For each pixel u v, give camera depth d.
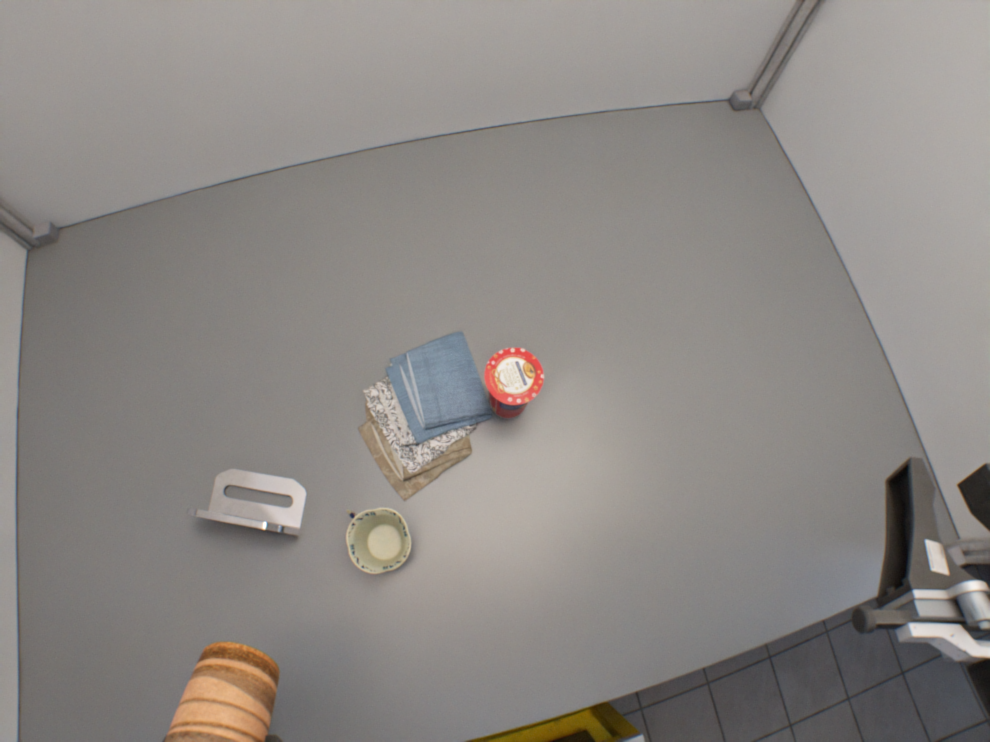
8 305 0.760
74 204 0.806
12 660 0.625
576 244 0.858
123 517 0.701
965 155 0.608
